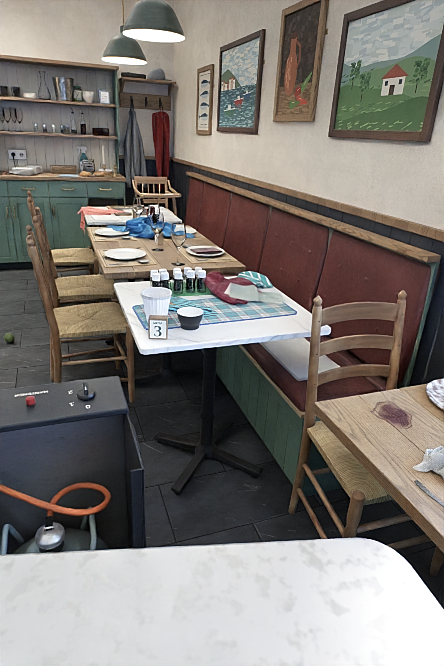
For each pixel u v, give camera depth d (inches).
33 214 121.88
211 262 90.75
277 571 17.42
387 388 64.94
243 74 120.34
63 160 183.19
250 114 118.51
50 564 17.19
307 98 92.22
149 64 181.62
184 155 181.62
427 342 67.61
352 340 61.51
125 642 14.73
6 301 145.84
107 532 53.60
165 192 189.88
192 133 168.98
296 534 66.36
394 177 71.63
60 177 167.75
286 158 103.71
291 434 70.59
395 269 70.10
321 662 14.48
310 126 93.07
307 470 63.13
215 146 147.01
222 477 76.53
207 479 75.90
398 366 63.77
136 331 58.30
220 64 133.94
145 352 54.08
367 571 17.63
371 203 77.38
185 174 181.07
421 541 56.93
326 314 58.56
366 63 74.58
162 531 65.62
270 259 108.65
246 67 118.20
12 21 161.75
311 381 59.96
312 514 62.40
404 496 33.66
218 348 100.88
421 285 65.23
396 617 15.98
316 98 89.62
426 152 65.10
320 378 60.93
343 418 42.57
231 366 93.87
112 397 45.97
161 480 75.13
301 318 65.43
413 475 35.77
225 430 85.64
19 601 15.81
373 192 76.64
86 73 174.10
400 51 67.33
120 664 14.12
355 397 46.15
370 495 50.41
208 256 94.59
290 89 98.22
